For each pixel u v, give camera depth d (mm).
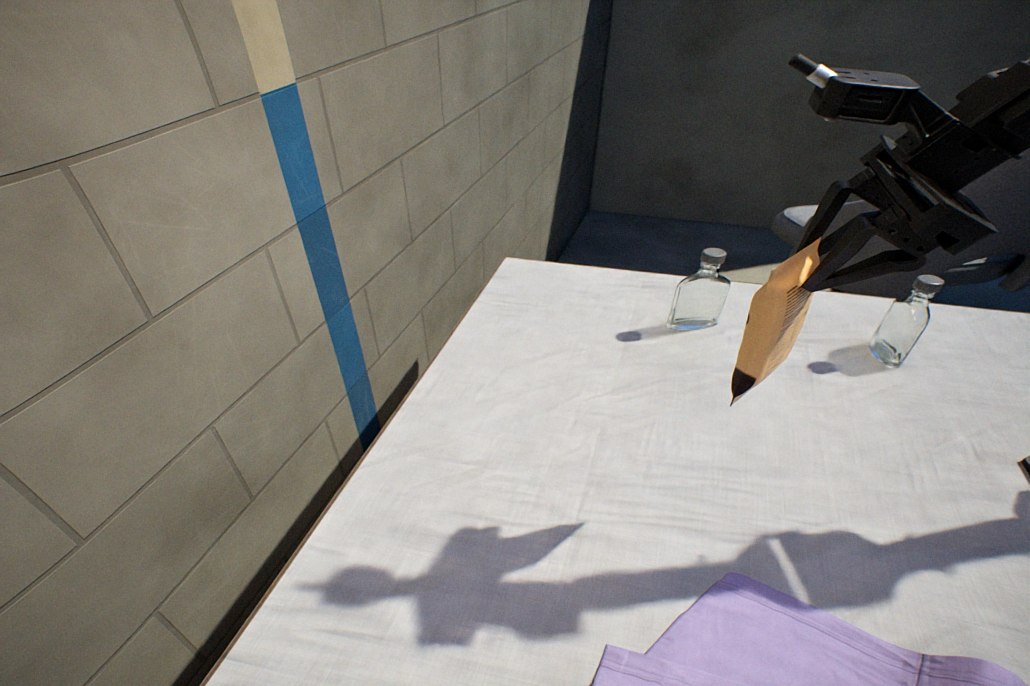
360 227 1015
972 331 1048
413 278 1266
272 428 914
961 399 901
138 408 662
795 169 2760
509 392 905
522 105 1686
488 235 1677
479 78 1348
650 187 2990
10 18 482
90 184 548
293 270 868
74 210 540
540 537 696
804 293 493
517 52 1542
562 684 564
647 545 689
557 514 723
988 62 2340
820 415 870
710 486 761
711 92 2618
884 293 1709
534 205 2080
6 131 482
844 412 876
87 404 600
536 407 878
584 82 2349
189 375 724
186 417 736
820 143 2655
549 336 1026
